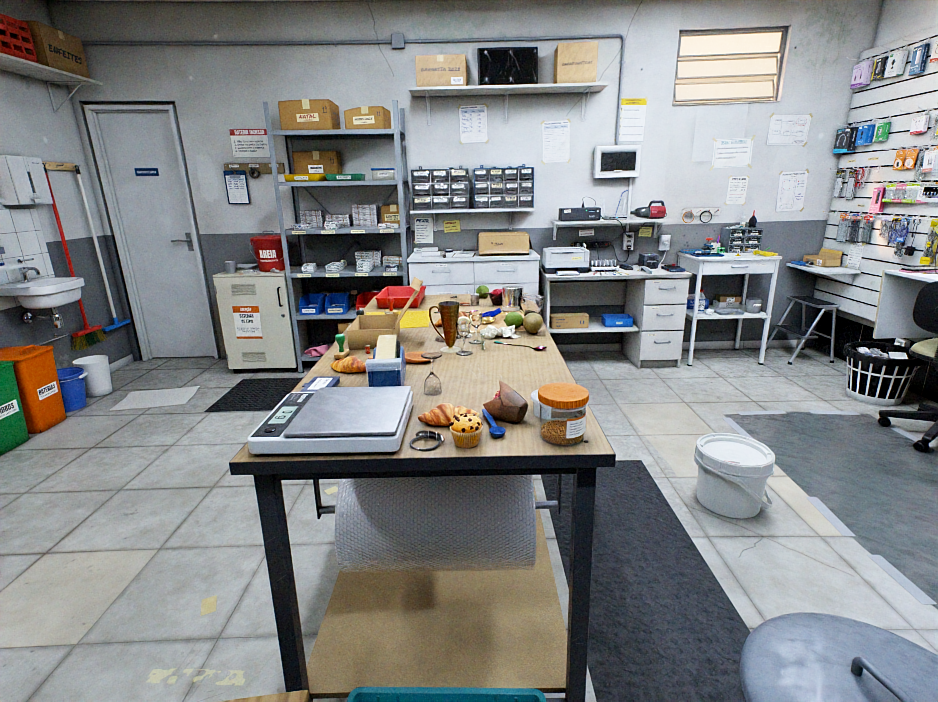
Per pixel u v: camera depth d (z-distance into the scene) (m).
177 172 4.132
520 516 1.276
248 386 3.865
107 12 3.763
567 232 4.217
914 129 3.359
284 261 3.879
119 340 4.354
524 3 3.746
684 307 3.905
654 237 4.228
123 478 2.674
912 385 3.528
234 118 3.962
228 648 1.672
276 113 3.952
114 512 2.395
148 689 1.550
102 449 2.983
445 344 1.724
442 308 1.598
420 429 1.121
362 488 1.313
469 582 1.603
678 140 4.017
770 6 3.763
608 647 1.637
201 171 4.072
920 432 2.982
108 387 3.799
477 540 1.278
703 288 4.357
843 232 3.995
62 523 2.330
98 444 3.043
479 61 3.783
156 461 2.832
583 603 1.146
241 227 4.198
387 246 4.245
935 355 2.679
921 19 3.456
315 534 2.198
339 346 1.603
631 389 3.661
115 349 4.305
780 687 0.903
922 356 2.786
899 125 3.517
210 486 2.577
